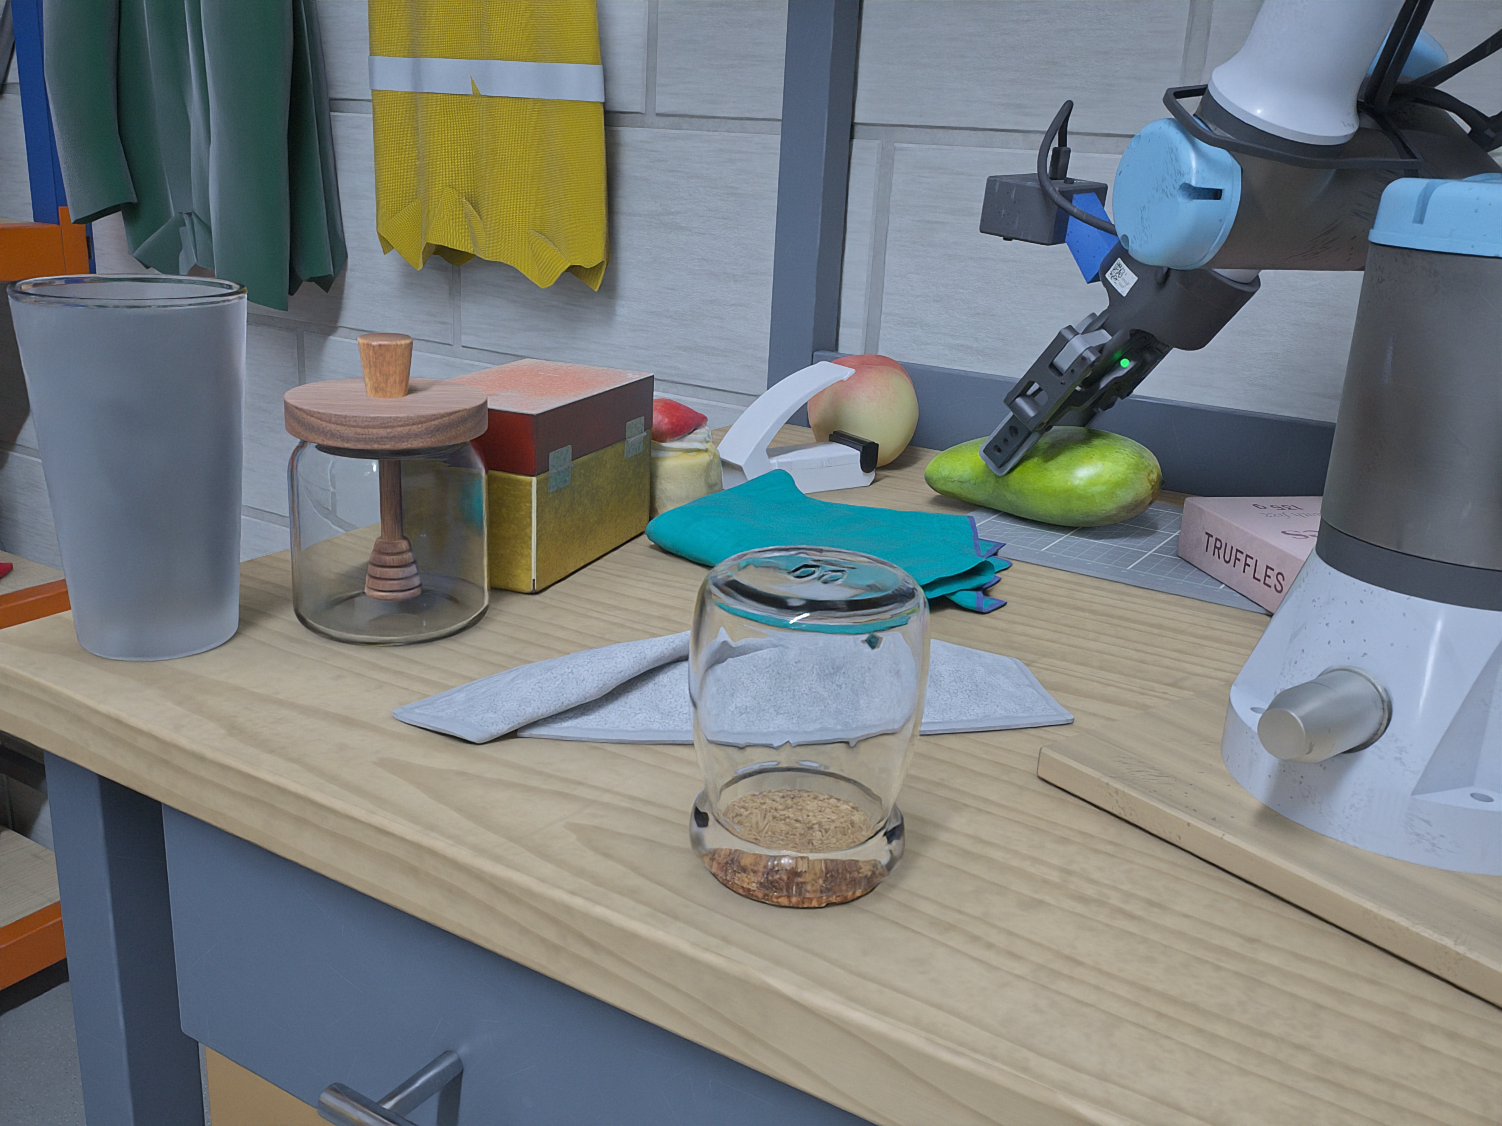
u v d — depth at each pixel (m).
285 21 1.200
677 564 0.729
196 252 1.351
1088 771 0.484
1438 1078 0.351
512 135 1.150
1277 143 0.549
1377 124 0.625
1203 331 0.735
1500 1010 0.380
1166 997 0.378
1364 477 0.439
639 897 0.414
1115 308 0.740
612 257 1.211
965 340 1.054
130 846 0.617
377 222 1.261
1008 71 0.988
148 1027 0.646
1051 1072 0.345
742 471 0.862
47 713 0.545
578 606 0.658
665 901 0.412
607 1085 0.439
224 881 0.528
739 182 1.126
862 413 0.927
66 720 0.539
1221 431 0.918
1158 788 0.471
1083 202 0.767
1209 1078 0.346
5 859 1.868
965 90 1.008
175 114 1.344
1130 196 0.595
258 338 1.485
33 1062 1.657
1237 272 0.715
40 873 1.839
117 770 0.528
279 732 0.510
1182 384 0.974
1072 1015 0.368
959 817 0.473
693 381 1.196
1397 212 0.423
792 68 1.021
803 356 1.073
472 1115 0.480
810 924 0.404
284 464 1.511
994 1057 0.350
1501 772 0.429
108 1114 0.659
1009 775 0.506
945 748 0.524
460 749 0.504
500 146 1.155
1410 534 0.427
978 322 1.045
